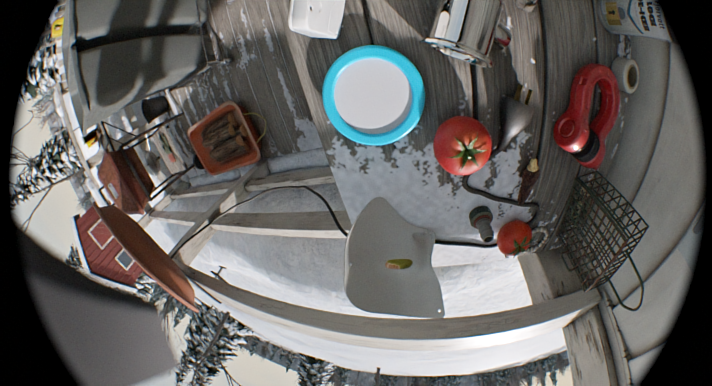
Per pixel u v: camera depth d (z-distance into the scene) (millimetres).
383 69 158
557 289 203
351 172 247
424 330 233
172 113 1206
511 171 198
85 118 219
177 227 1511
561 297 174
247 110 1079
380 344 277
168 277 253
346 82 171
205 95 1060
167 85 676
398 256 257
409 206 259
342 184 261
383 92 170
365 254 247
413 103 166
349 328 265
